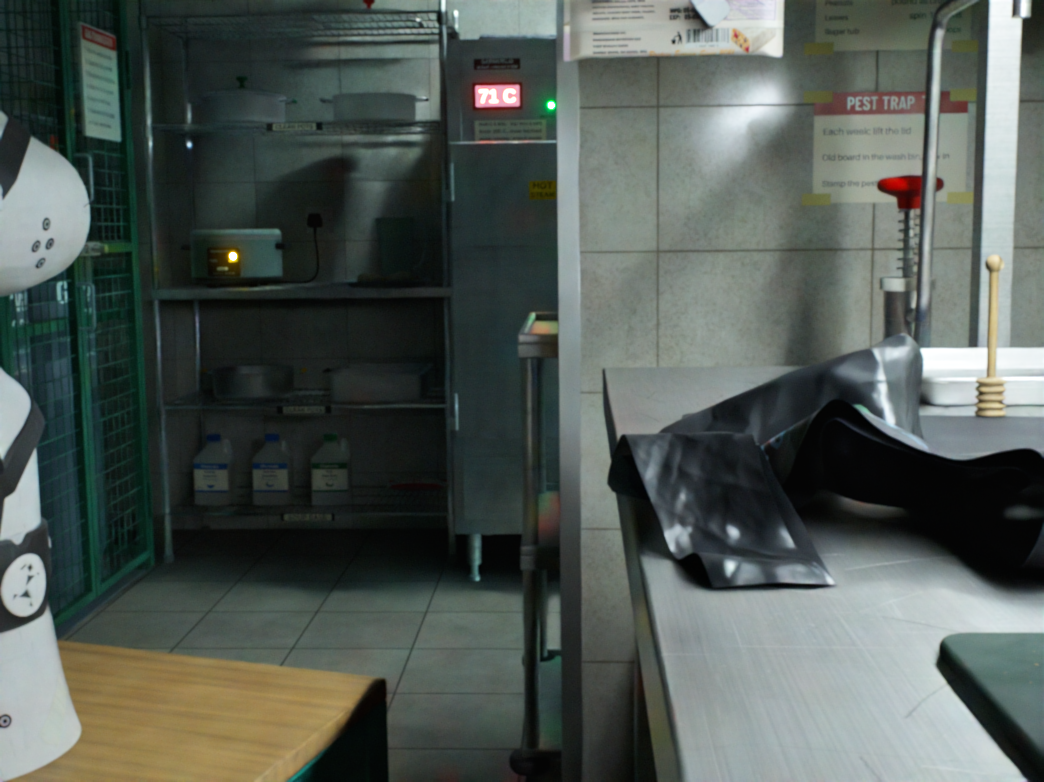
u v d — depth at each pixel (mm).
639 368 1193
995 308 855
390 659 3027
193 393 4168
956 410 901
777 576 463
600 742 1851
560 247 1760
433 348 4265
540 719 2134
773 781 303
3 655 739
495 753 2477
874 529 552
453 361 3539
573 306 1770
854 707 348
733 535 510
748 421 668
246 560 3953
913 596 452
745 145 1733
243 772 741
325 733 809
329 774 820
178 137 4207
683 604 445
